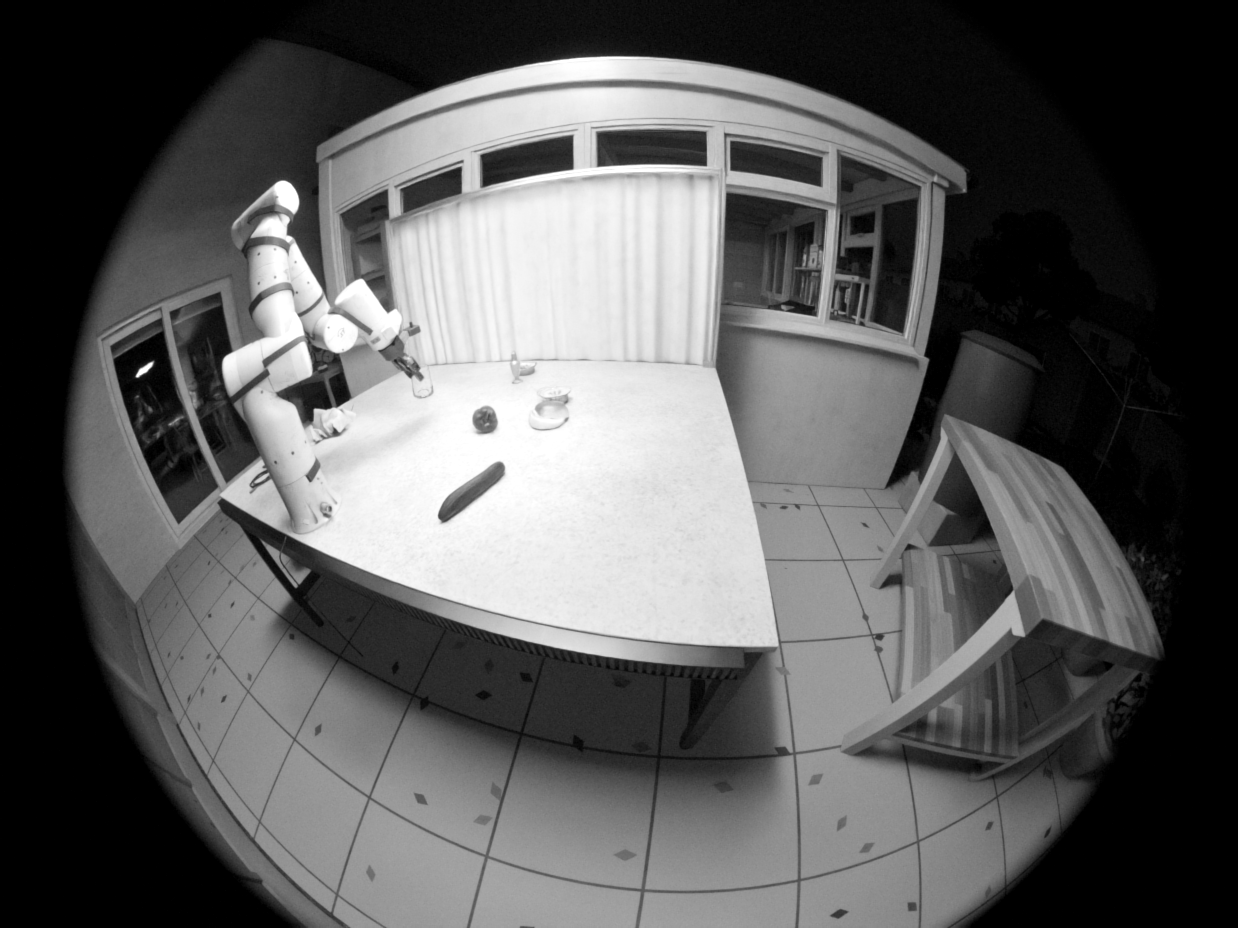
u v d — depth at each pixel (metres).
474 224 1.237
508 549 0.537
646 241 1.230
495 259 1.331
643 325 1.440
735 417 1.836
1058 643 0.192
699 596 0.461
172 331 0.834
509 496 0.661
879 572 1.238
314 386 2.798
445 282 1.402
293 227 1.838
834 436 1.802
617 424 0.941
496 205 1.189
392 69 1.670
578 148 1.172
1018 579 0.321
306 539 0.506
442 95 0.907
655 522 0.599
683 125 1.065
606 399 1.104
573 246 1.275
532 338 1.544
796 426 1.809
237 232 0.269
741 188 1.213
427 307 1.486
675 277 1.299
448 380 1.377
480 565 0.504
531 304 1.449
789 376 1.662
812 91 0.783
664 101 0.988
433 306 1.490
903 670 0.702
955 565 1.006
